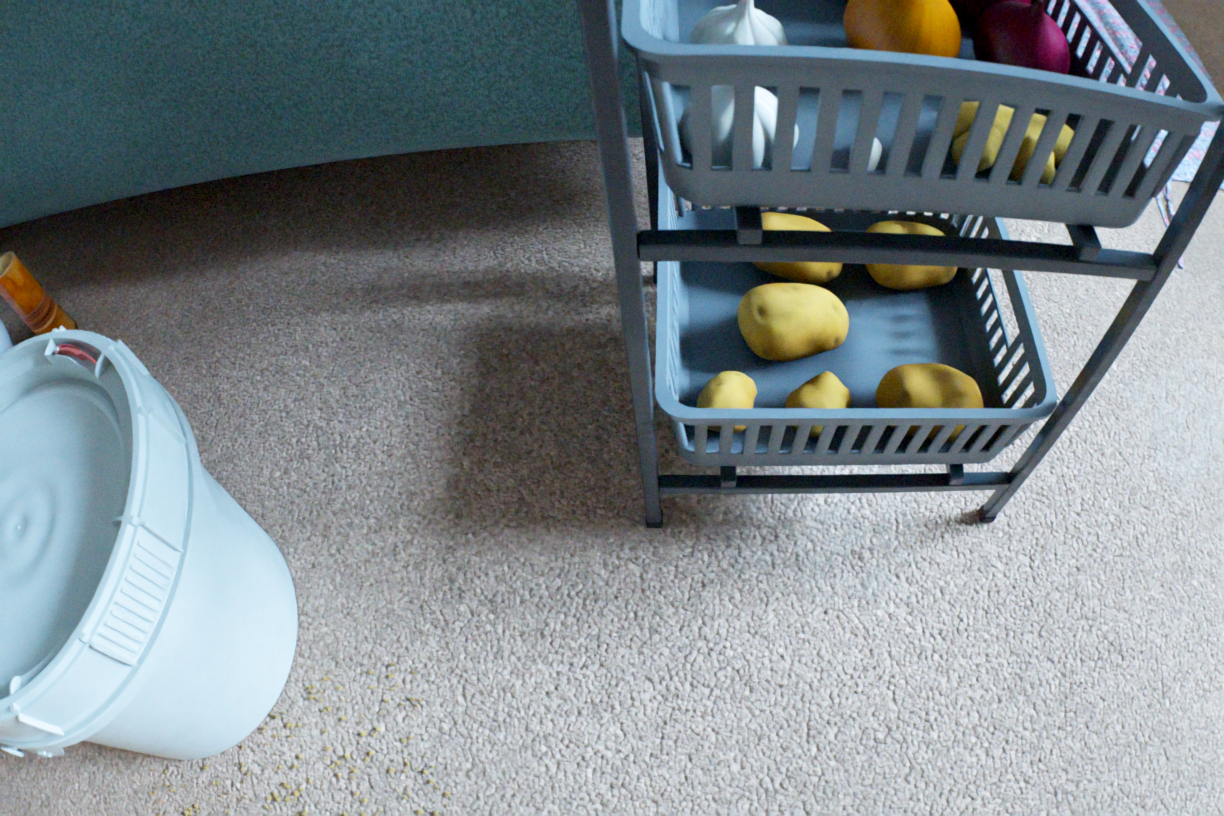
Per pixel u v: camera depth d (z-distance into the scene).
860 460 0.534
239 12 0.532
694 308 0.633
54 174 0.685
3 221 0.756
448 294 0.795
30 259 0.965
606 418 0.698
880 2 0.337
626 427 0.691
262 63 0.582
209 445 0.735
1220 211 0.753
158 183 0.718
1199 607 0.520
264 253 0.869
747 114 0.284
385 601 0.631
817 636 0.575
